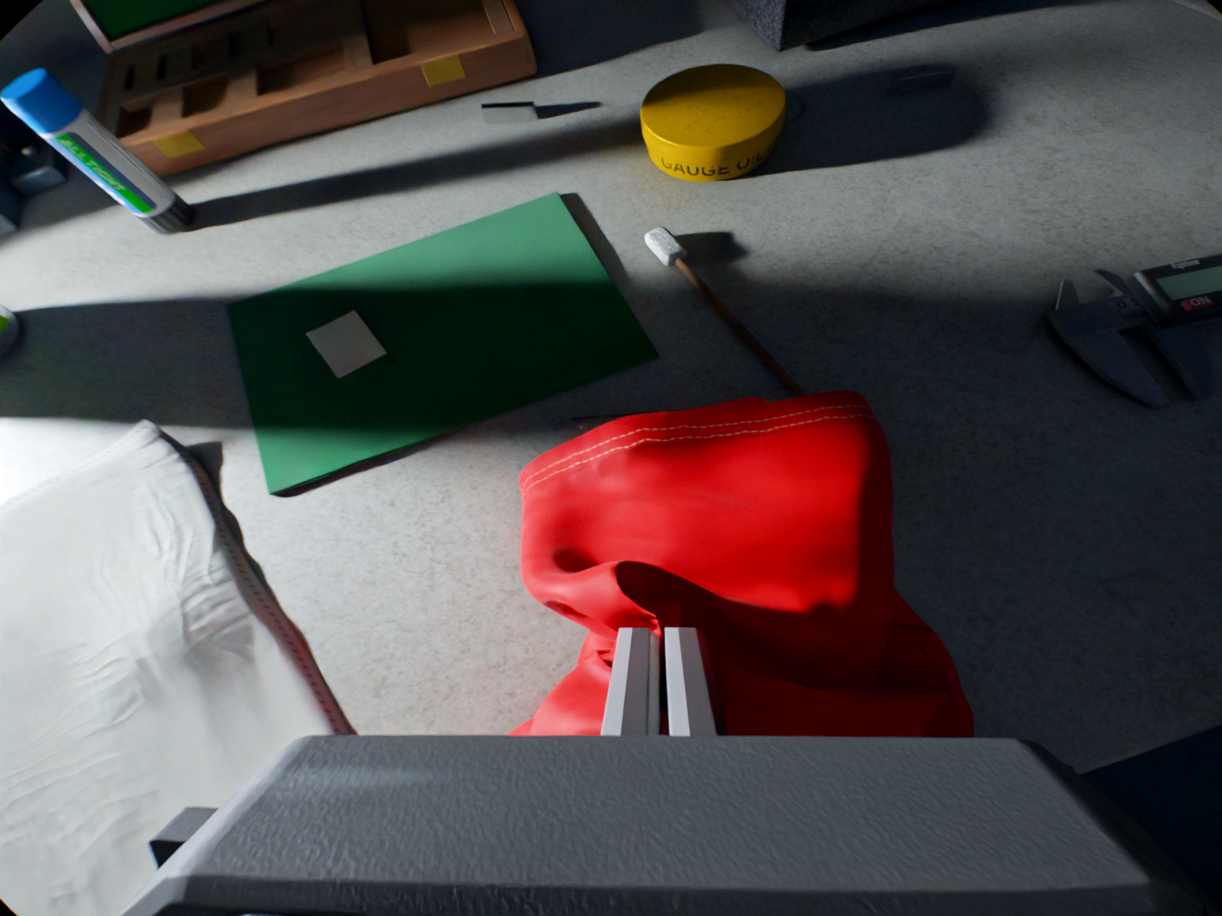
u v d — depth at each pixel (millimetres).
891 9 320
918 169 285
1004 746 70
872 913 50
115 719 218
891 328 251
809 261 270
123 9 359
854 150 295
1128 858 53
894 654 177
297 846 58
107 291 316
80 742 217
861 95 310
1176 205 259
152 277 316
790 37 318
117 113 343
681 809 61
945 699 162
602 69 344
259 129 338
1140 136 278
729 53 336
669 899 52
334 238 312
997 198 272
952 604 203
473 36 340
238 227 325
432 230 307
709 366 254
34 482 270
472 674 212
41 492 266
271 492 250
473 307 279
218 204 335
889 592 174
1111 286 239
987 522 213
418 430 254
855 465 191
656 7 362
